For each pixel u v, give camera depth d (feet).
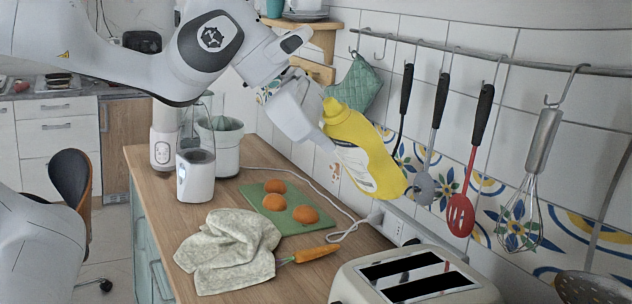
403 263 2.472
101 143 8.876
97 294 6.804
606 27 2.219
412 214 3.386
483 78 2.705
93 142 8.821
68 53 1.812
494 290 2.219
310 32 2.040
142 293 5.470
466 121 2.850
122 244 8.116
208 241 3.504
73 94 8.365
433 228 3.178
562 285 2.456
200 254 3.442
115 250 7.934
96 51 2.056
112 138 8.919
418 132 3.283
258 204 4.211
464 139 2.874
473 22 2.780
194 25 1.936
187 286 3.116
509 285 2.675
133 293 6.296
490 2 2.657
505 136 2.591
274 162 5.241
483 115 2.509
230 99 7.178
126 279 7.166
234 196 4.412
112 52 2.151
